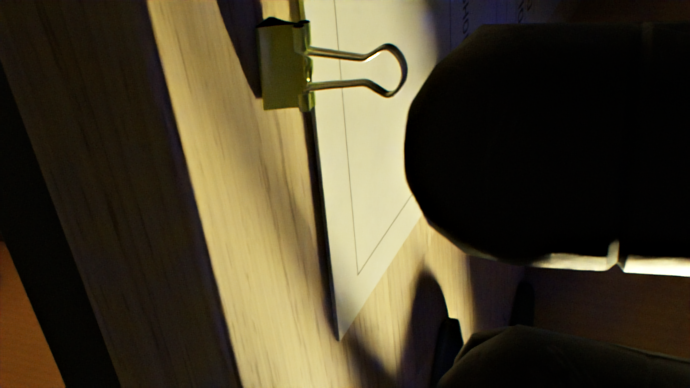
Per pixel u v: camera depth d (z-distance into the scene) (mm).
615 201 92
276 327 265
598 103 91
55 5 192
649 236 94
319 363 298
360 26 270
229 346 244
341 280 295
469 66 96
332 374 309
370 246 312
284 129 246
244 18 217
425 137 99
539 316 549
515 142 93
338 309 298
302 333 281
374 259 317
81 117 210
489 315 482
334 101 265
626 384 100
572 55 93
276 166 246
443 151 97
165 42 193
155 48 191
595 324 536
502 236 99
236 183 229
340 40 260
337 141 272
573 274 521
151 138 205
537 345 105
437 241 380
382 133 301
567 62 92
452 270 407
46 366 822
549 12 457
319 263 282
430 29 320
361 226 301
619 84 90
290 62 225
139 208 222
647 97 89
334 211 280
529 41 95
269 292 257
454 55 100
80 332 313
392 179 317
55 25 195
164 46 193
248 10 218
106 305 252
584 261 100
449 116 97
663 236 93
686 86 89
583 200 93
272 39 222
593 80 91
